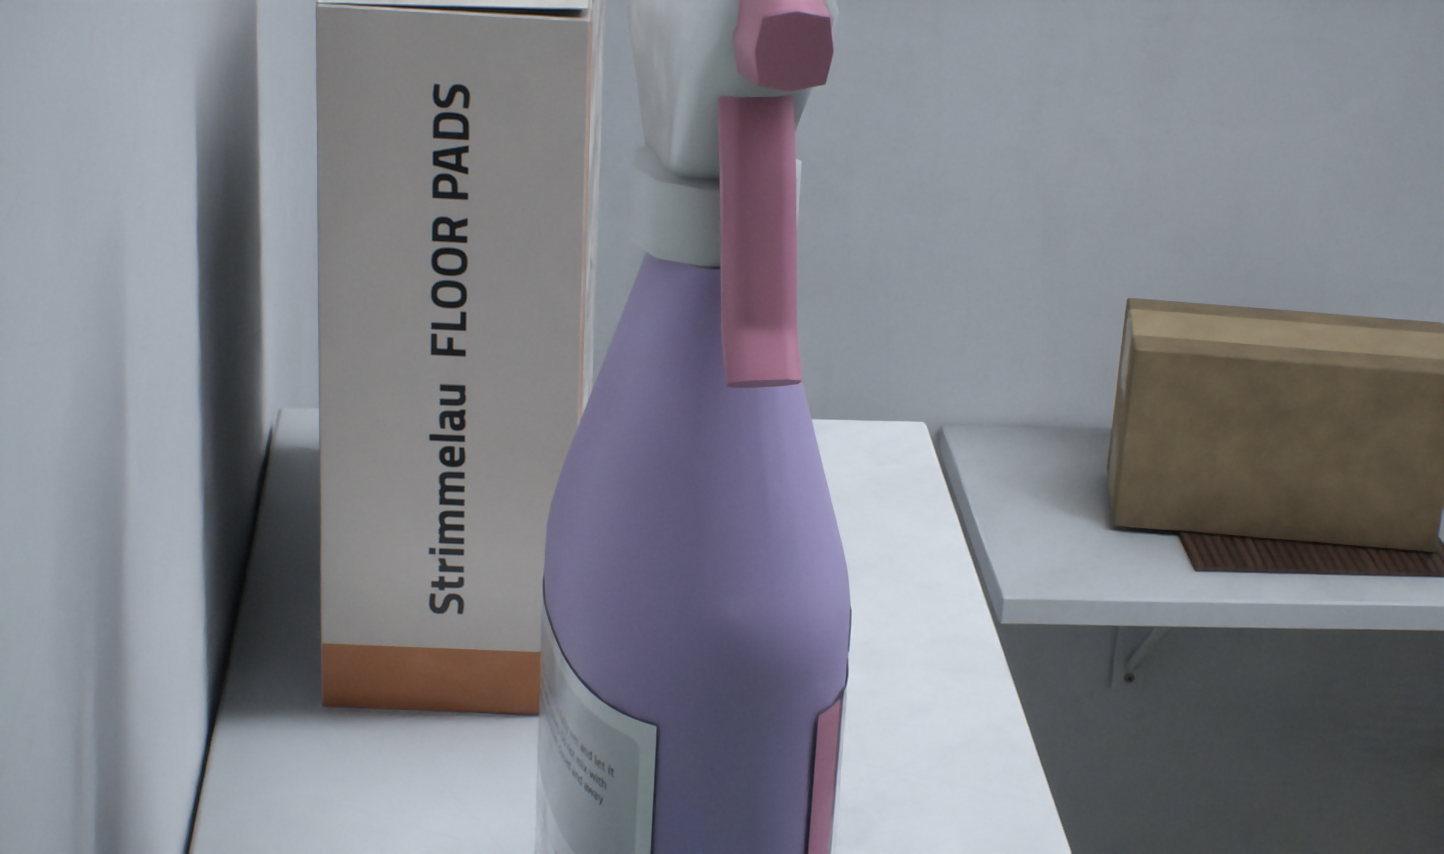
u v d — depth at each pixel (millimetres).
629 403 557
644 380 553
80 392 516
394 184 714
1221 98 1807
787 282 522
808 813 568
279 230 982
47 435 479
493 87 704
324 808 725
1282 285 1862
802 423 555
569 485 582
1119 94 1802
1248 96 1808
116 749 577
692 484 544
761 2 493
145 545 619
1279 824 2029
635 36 561
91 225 526
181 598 694
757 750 555
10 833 450
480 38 699
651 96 551
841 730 573
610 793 564
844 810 737
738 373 520
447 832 717
